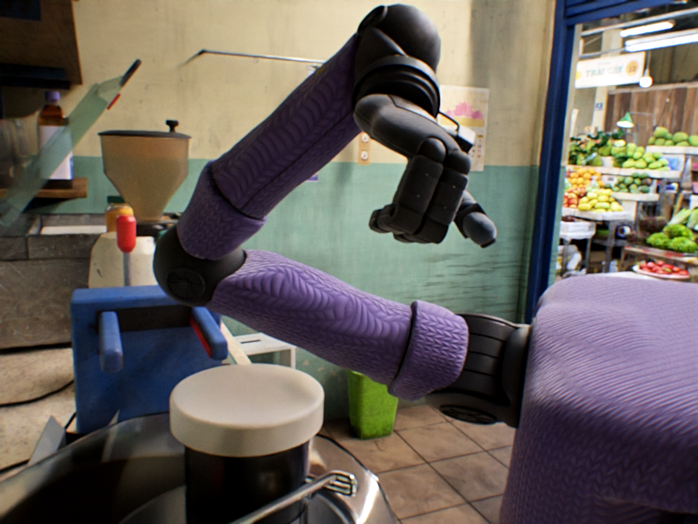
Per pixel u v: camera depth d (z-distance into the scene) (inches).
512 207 119.13
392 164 106.70
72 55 53.95
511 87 113.52
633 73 250.59
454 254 115.78
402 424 111.13
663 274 200.05
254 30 92.73
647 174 250.58
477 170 113.86
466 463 98.10
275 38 94.24
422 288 114.37
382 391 103.13
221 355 29.04
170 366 34.96
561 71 114.48
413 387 22.98
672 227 212.54
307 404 12.90
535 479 18.80
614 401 18.11
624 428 17.50
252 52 93.26
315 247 103.91
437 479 92.94
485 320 23.54
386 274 110.61
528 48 113.34
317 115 19.04
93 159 87.25
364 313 23.13
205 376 14.24
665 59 528.38
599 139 285.00
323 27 96.94
